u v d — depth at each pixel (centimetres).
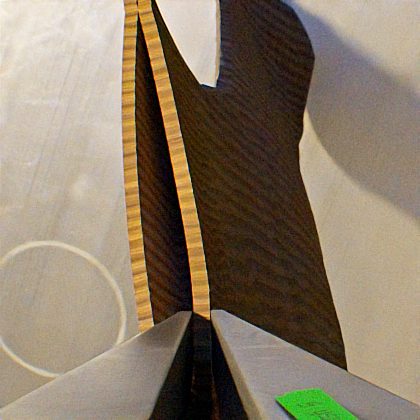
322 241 43.6
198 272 14.5
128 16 16.3
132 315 44.7
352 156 42.4
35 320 44.9
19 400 9.9
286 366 11.5
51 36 41.0
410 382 45.5
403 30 40.8
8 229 43.6
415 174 42.6
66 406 9.9
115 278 44.2
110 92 41.7
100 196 43.1
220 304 16.4
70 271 44.1
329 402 10.2
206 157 18.7
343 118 42.0
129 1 16.4
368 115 41.9
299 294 23.3
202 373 13.6
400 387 45.6
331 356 24.8
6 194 43.1
